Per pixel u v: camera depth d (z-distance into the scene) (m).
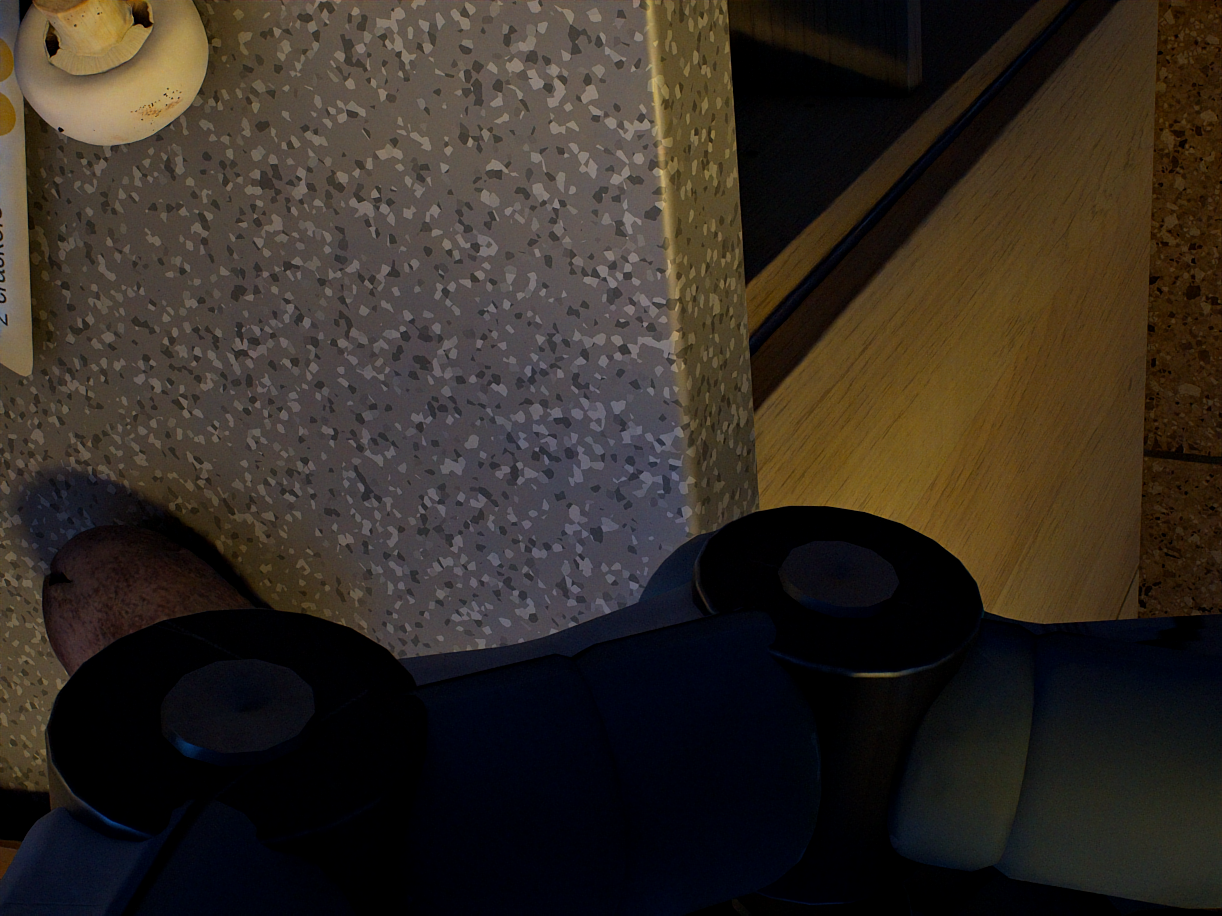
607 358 0.418
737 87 0.807
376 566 0.475
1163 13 1.229
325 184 0.430
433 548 0.464
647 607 0.087
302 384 0.459
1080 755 0.083
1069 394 0.975
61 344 0.488
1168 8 1.227
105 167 0.456
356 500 0.468
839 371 0.633
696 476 0.425
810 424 0.613
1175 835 0.083
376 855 0.072
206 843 0.067
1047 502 0.956
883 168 0.716
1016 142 0.816
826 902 0.088
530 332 0.424
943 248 0.731
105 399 0.490
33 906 0.067
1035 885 0.098
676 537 0.431
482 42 0.397
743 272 0.437
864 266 0.667
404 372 0.444
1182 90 1.245
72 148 0.458
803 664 0.082
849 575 0.087
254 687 0.075
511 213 0.412
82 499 0.510
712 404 0.428
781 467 0.592
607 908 0.079
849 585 0.087
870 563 0.088
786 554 0.089
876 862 0.088
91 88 0.399
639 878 0.079
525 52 0.393
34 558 0.529
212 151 0.440
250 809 0.070
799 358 0.600
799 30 0.784
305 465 0.470
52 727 0.073
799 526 0.091
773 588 0.086
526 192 0.408
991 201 0.789
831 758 0.084
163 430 0.486
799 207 0.667
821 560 0.088
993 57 0.842
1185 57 1.235
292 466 0.472
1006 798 0.084
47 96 0.401
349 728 0.074
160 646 0.077
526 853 0.076
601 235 0.405
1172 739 0.083
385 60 0.409
